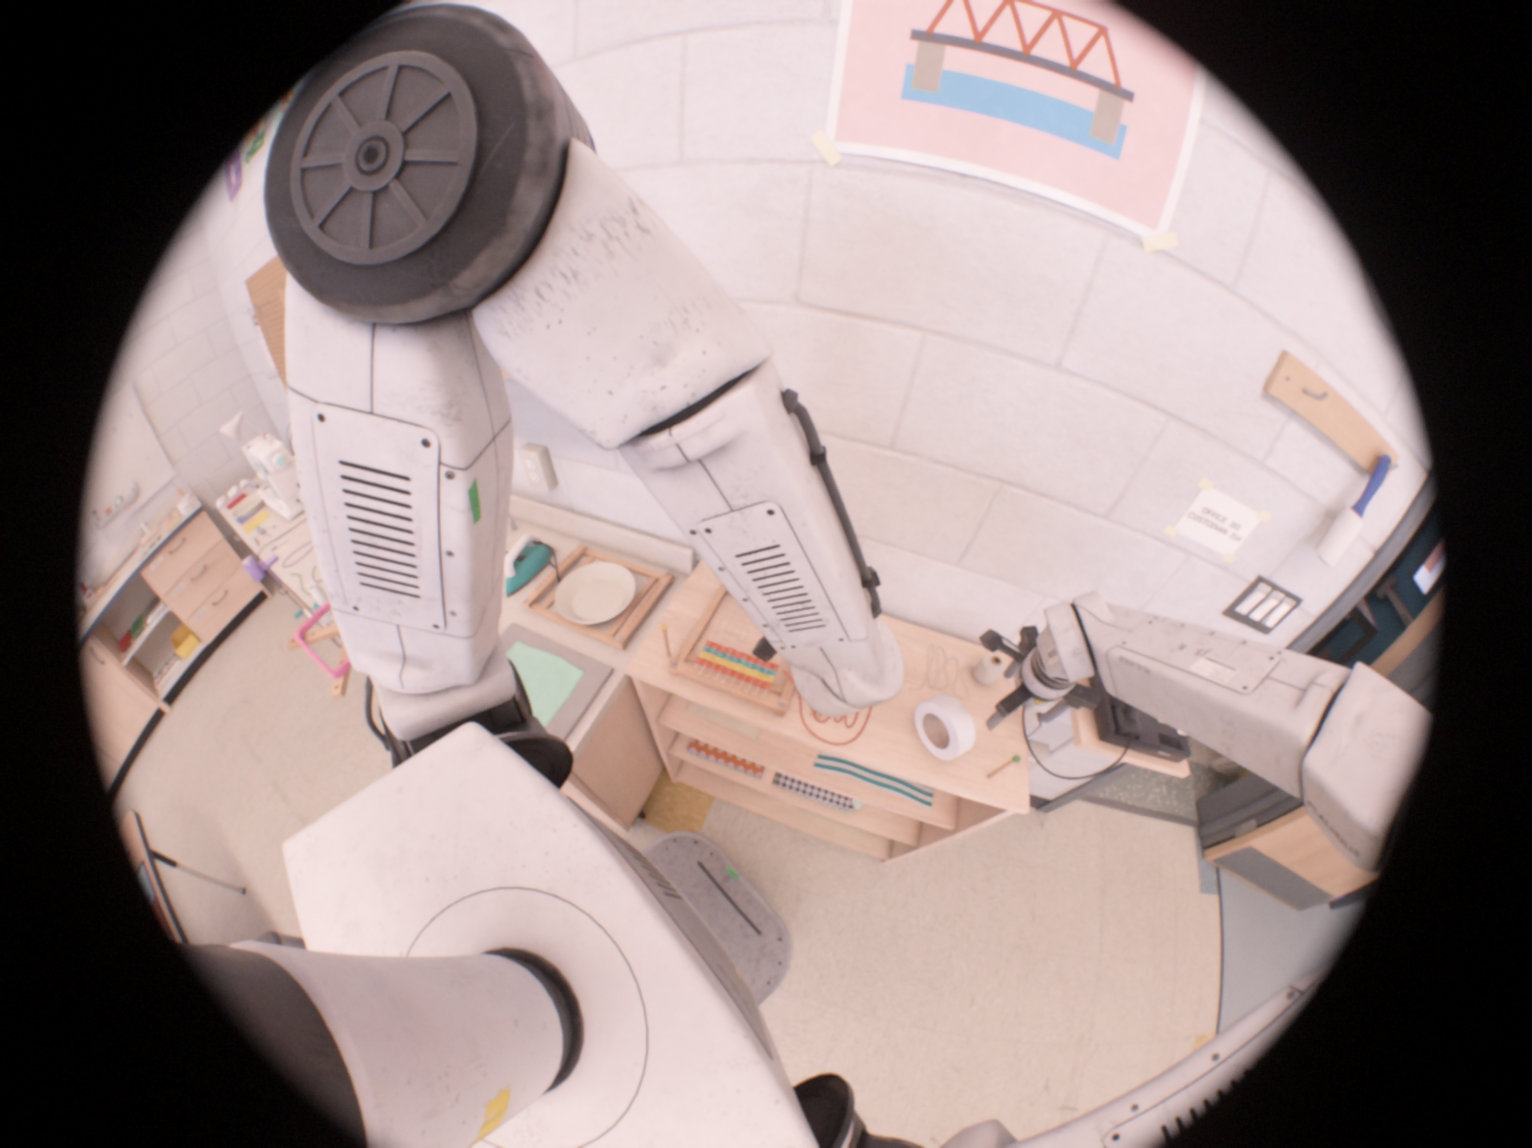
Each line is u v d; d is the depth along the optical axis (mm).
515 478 1079
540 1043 88
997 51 226
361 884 137
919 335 518
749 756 904
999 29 202
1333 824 88
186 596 1131
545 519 1097
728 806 1307
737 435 154
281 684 1353
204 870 681
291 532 1053
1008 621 805
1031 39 197
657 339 127
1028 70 229
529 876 160
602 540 1064
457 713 232
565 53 327
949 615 857
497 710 284
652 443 154
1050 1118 561
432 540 155
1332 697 113
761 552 207
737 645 819
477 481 155
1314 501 367
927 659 824
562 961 136
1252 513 441
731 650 809
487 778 189
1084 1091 599
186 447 1097
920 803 843
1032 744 1041
